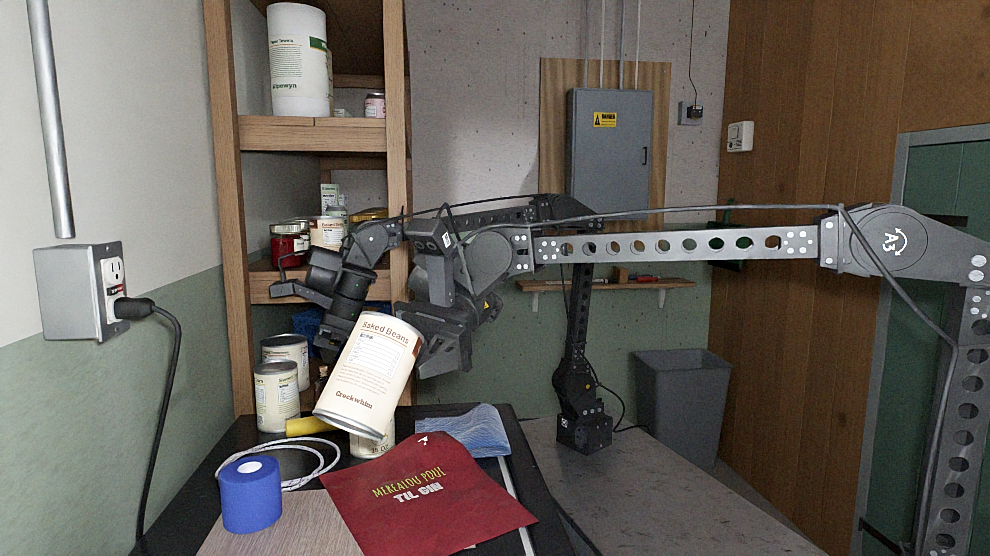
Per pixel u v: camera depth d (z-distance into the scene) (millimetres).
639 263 2547
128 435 743
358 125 1115
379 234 954
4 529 521
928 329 1500
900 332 1588
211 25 1014
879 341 1660
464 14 2263
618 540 901
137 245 777
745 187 2325
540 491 785
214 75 1027
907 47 1547
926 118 1492
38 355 572
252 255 1309
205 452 1004
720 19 2424
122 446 728
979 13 1347
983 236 1348
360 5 1322
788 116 2047
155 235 830
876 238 489
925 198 1501
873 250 491
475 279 647
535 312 2510
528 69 2336
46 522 579
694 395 2379
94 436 667
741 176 2353
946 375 498
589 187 2328
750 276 2302
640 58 2399
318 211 2177
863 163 1706
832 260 512
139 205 785
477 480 802
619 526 939
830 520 1875
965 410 529
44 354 581
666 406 2371
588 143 2298
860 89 1712
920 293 1522
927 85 1487
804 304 1981
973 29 1362
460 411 1058
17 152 548
